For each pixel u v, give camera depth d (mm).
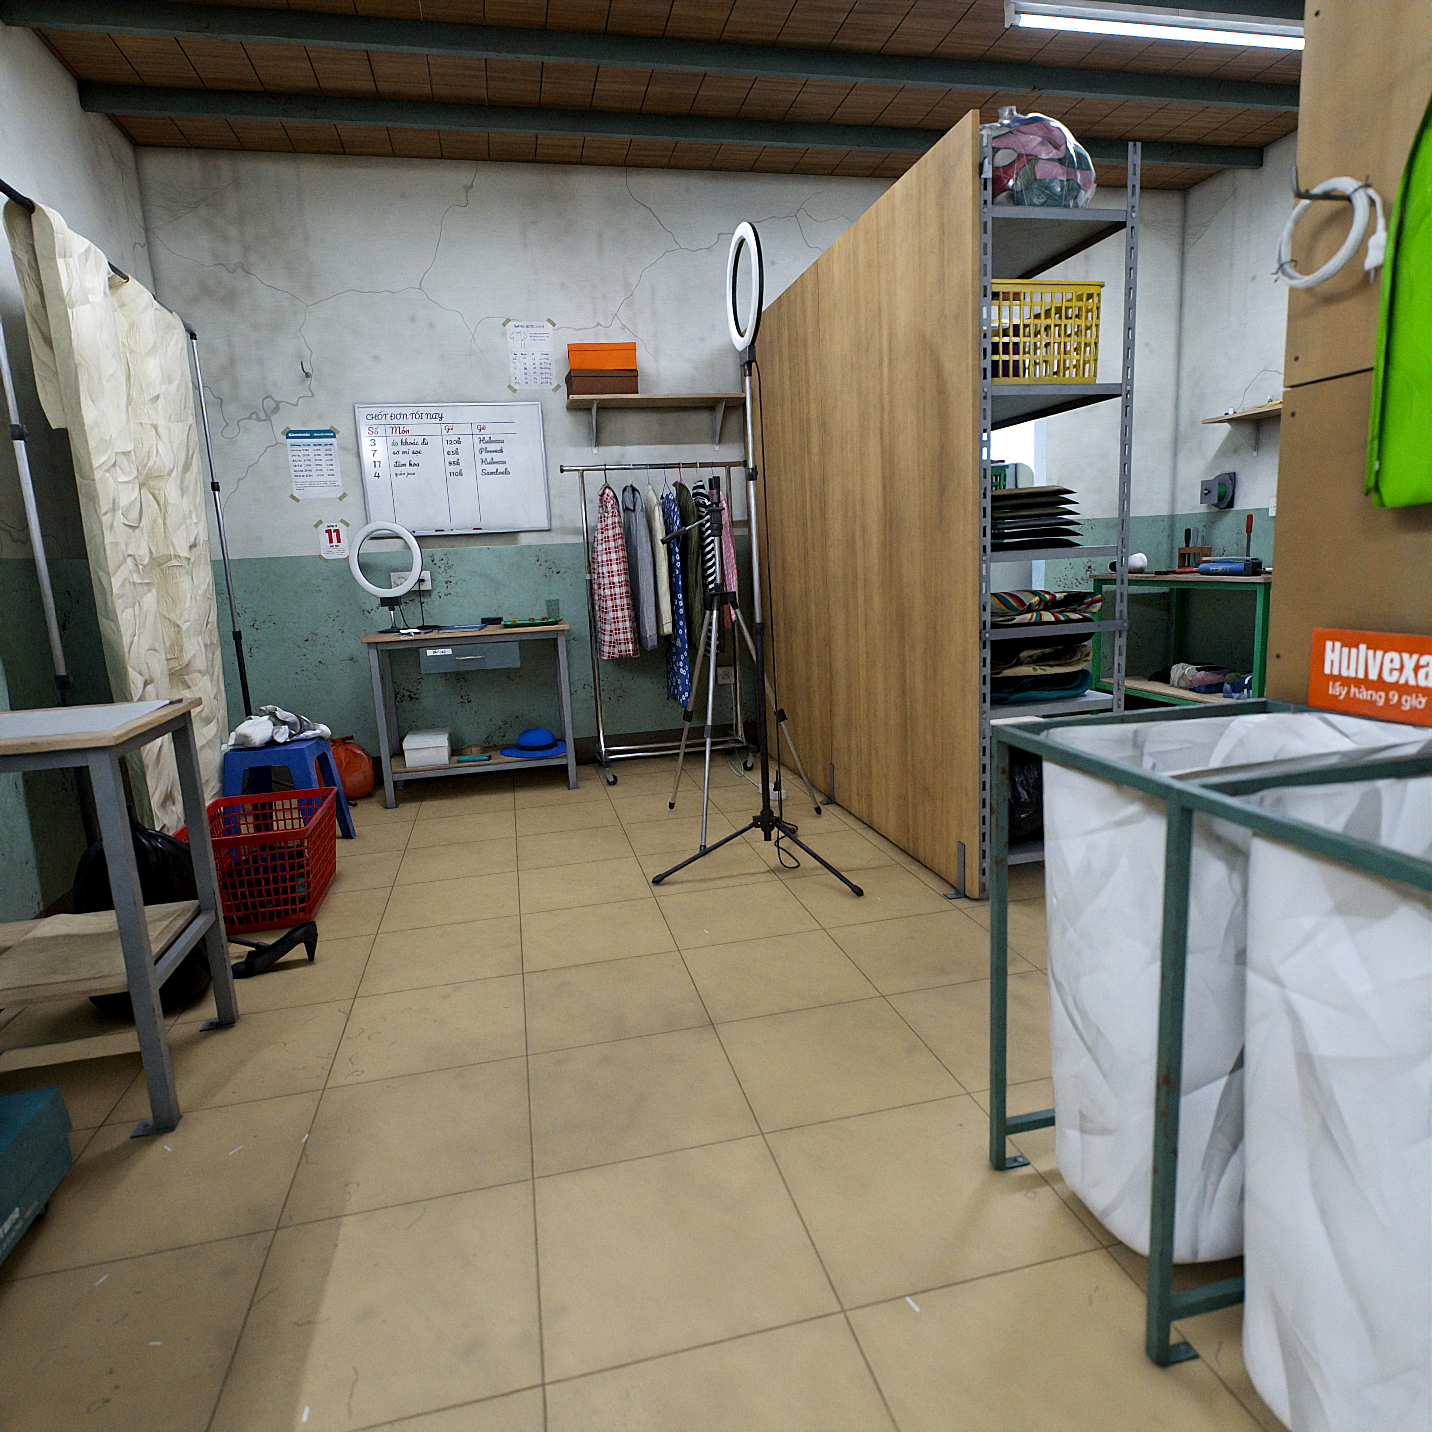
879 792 3199
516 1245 1380
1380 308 1147
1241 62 3531
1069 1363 1136
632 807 3768
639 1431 1077
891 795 3097
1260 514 4553
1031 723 1367
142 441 2985
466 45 3029
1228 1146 1186
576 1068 1853
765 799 2892
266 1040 2029
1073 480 4969
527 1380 1151
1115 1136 1237
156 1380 1179
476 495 4268
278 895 2754
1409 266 1119
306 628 4203
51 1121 1460
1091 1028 1255
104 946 1831
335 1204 1490
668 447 4443
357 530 4184
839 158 4215
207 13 2852
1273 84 3711
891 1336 1188
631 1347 1192
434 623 4329
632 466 4130
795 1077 1782
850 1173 1501
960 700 2556
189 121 3568
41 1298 1325
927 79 3391
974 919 2481
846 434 3197
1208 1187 1193
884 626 3025
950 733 2633
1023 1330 1187
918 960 2254
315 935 2422
